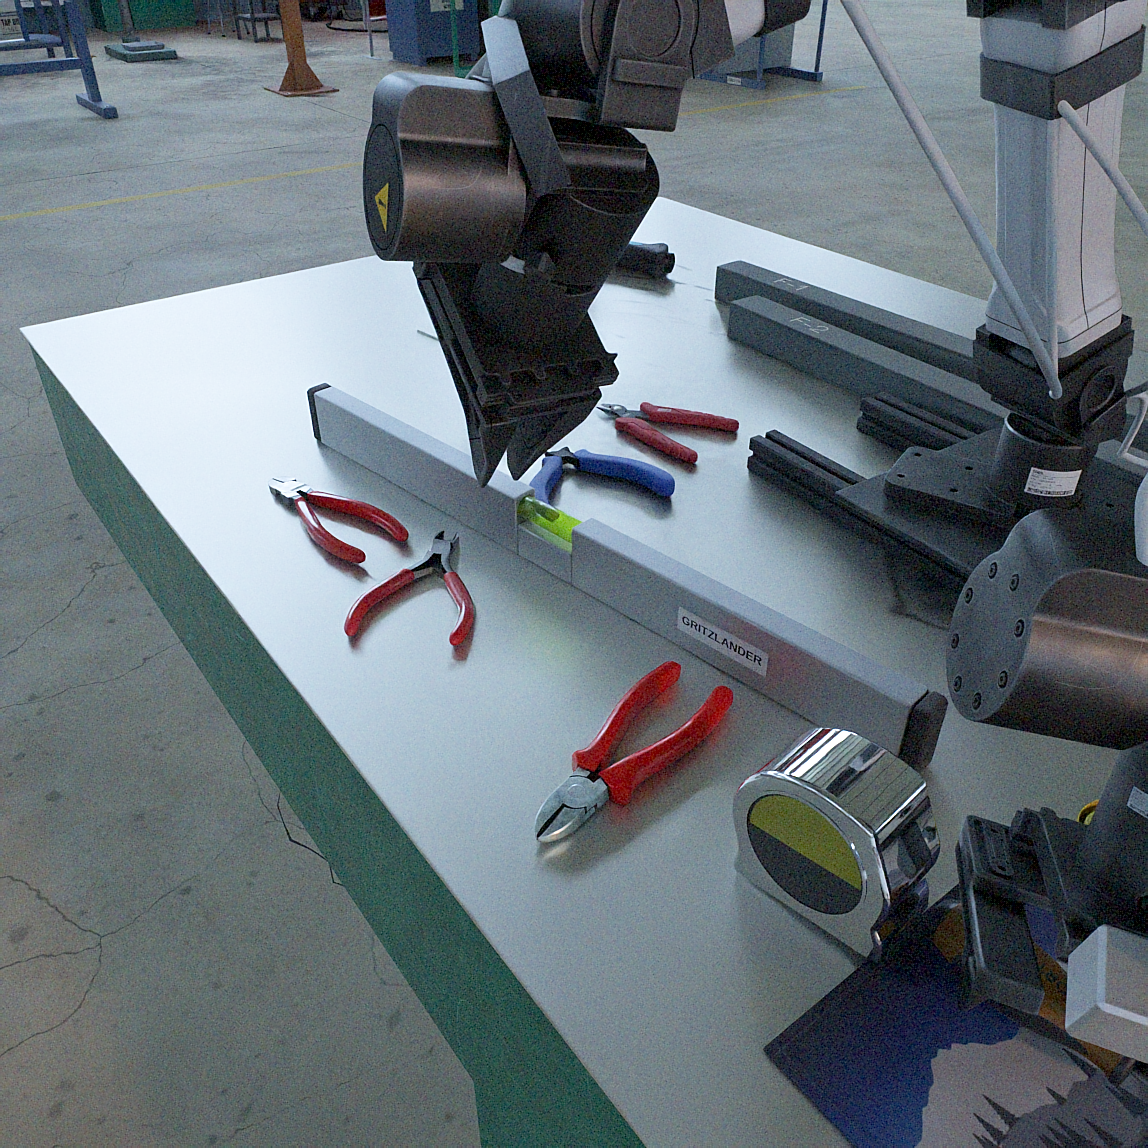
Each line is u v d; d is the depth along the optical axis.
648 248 1.260
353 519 0.787
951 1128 0.400
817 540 0.762
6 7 7.725
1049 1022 0.414
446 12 7.872
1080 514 0.314
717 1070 0.422
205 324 1.134
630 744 0.582
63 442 1.185
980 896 0.370
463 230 0.403
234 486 0.830
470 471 0.749
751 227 1.452
